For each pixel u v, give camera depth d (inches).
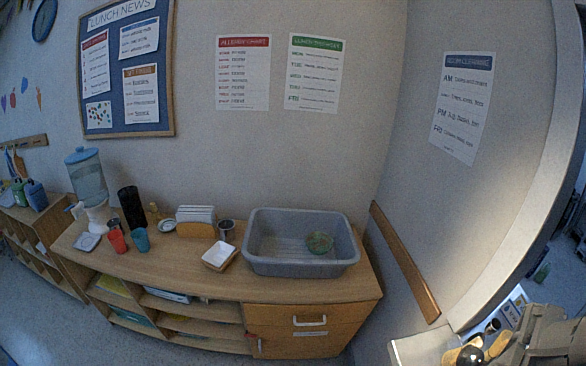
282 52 27.22
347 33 25.88
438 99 20.56
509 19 7.66
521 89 9.01
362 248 34.28
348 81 29.24
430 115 22.48
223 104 30.34
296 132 32.76
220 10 23.74
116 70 25.63
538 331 2.76
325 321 25.64
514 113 10.27
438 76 19.97
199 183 36.32
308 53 27.31
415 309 21.69
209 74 28.16
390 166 33.27
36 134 28.42
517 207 10.27
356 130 32.75
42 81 23.06
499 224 12.04
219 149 33.62
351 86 29.59
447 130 19.46
